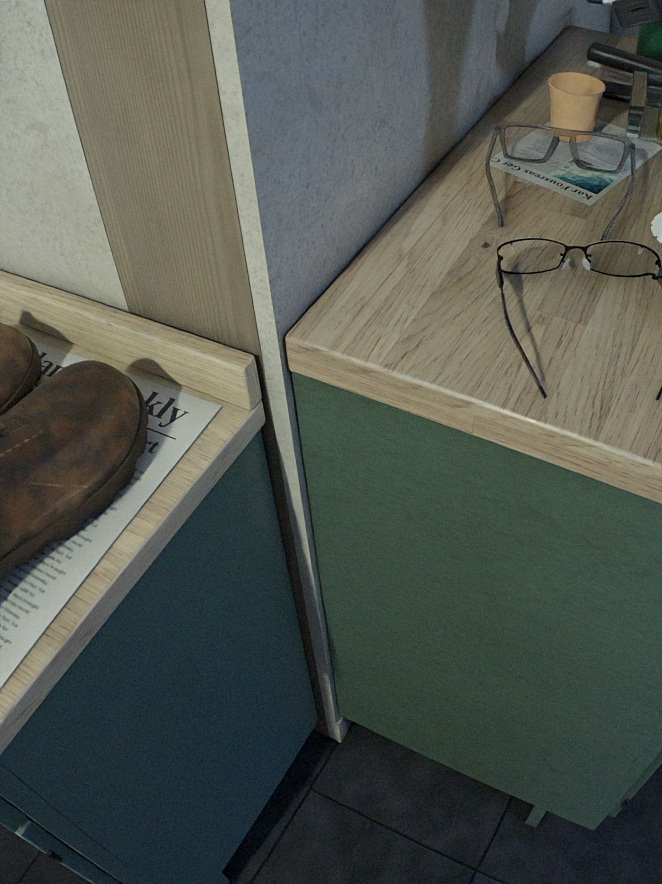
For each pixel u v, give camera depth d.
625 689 0.730
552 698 0.815
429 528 0.712
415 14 0.636
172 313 0.670
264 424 0.715
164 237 0.606
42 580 0.567
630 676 0.710
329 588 0.899
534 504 0.614
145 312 0.690
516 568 0.685
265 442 0.735
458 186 0.758
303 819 1.176
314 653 1.037
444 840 1.135
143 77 0.499
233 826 1.033
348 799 1.193
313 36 0.516
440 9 0.675
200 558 0.695
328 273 0.663
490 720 0.932
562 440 0.543
